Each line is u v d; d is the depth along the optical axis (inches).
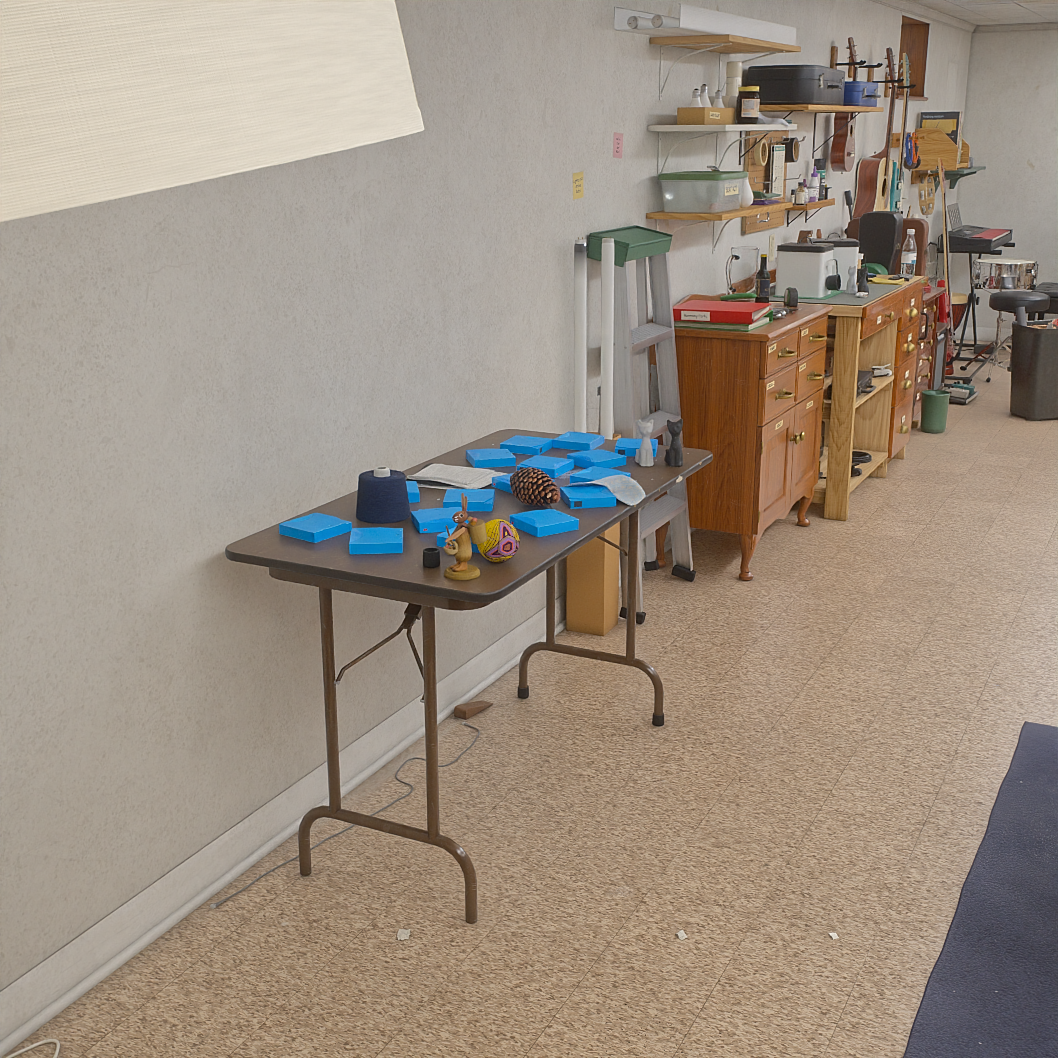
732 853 116.17
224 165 22.28
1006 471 243.65
